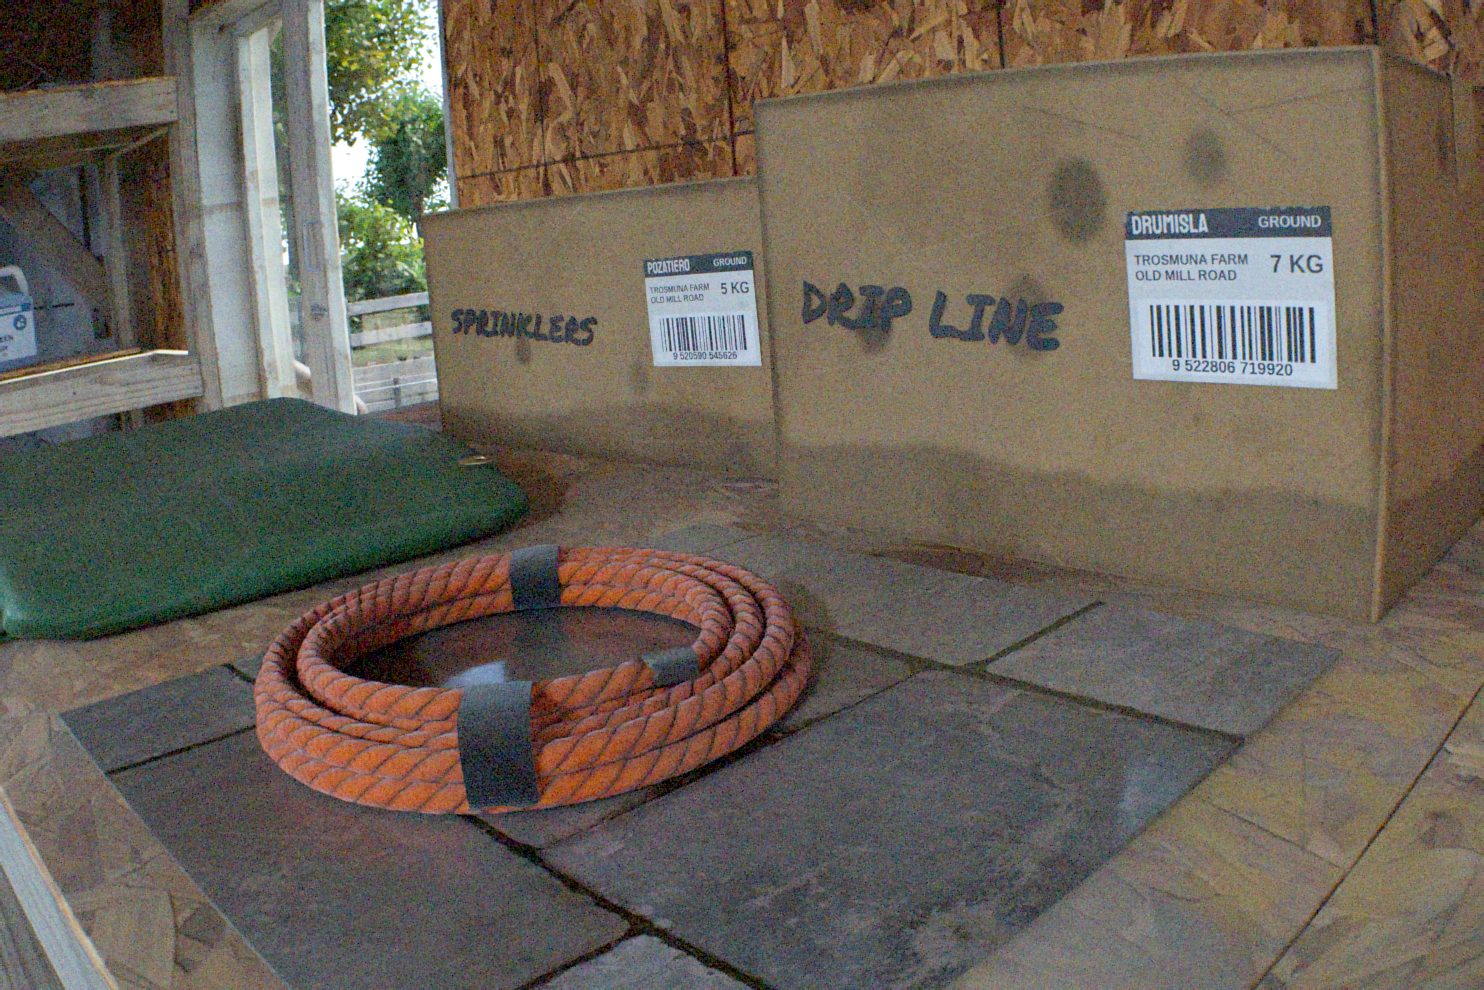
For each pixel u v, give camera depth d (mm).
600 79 1659
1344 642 461
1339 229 451
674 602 544
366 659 523
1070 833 338
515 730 365
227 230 2955
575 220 898
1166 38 1056
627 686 402
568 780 375
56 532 604
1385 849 308
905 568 601
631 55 1602
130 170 3241
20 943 1030
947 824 351
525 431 992
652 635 533
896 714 432
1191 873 314
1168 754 379
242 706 474
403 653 529
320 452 761
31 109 2164
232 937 311
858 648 499
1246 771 367
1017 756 390
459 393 1042
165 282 3231
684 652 414
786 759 403
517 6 1764
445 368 1048
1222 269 494
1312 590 495
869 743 411
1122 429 551
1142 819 340
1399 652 444
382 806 377
